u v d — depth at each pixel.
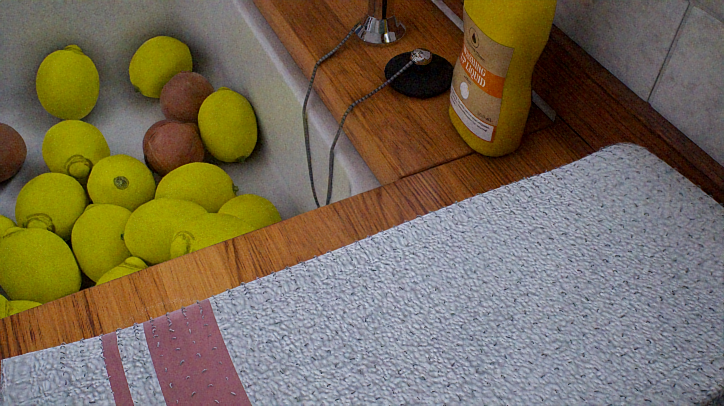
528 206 0.396
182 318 0.342
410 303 0.352
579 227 0.387
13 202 0.839
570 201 0.399
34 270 0.689
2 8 0.856
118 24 0.934
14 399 0.308
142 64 0.921
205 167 0.778
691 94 0.471
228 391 0.318
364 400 0.316
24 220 0.742
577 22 0.550
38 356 0.326
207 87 0.896
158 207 0.699
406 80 0.622
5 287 0.696
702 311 0.350
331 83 0.633
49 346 0.447
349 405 0.314
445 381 0.323
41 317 0.461
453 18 0.697
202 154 0.849
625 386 0.322
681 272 0.367
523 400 0.317
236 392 0.318
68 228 0.758
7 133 0.832
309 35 0.681
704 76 0.457
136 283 0.480
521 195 0.401
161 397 0.315
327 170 0.668
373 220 0.522
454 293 0.356
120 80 0.986
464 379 0.324
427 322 0.344
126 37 0.952
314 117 0.663
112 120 0.941
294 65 0.714
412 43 0.675
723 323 0.344
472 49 0.525
